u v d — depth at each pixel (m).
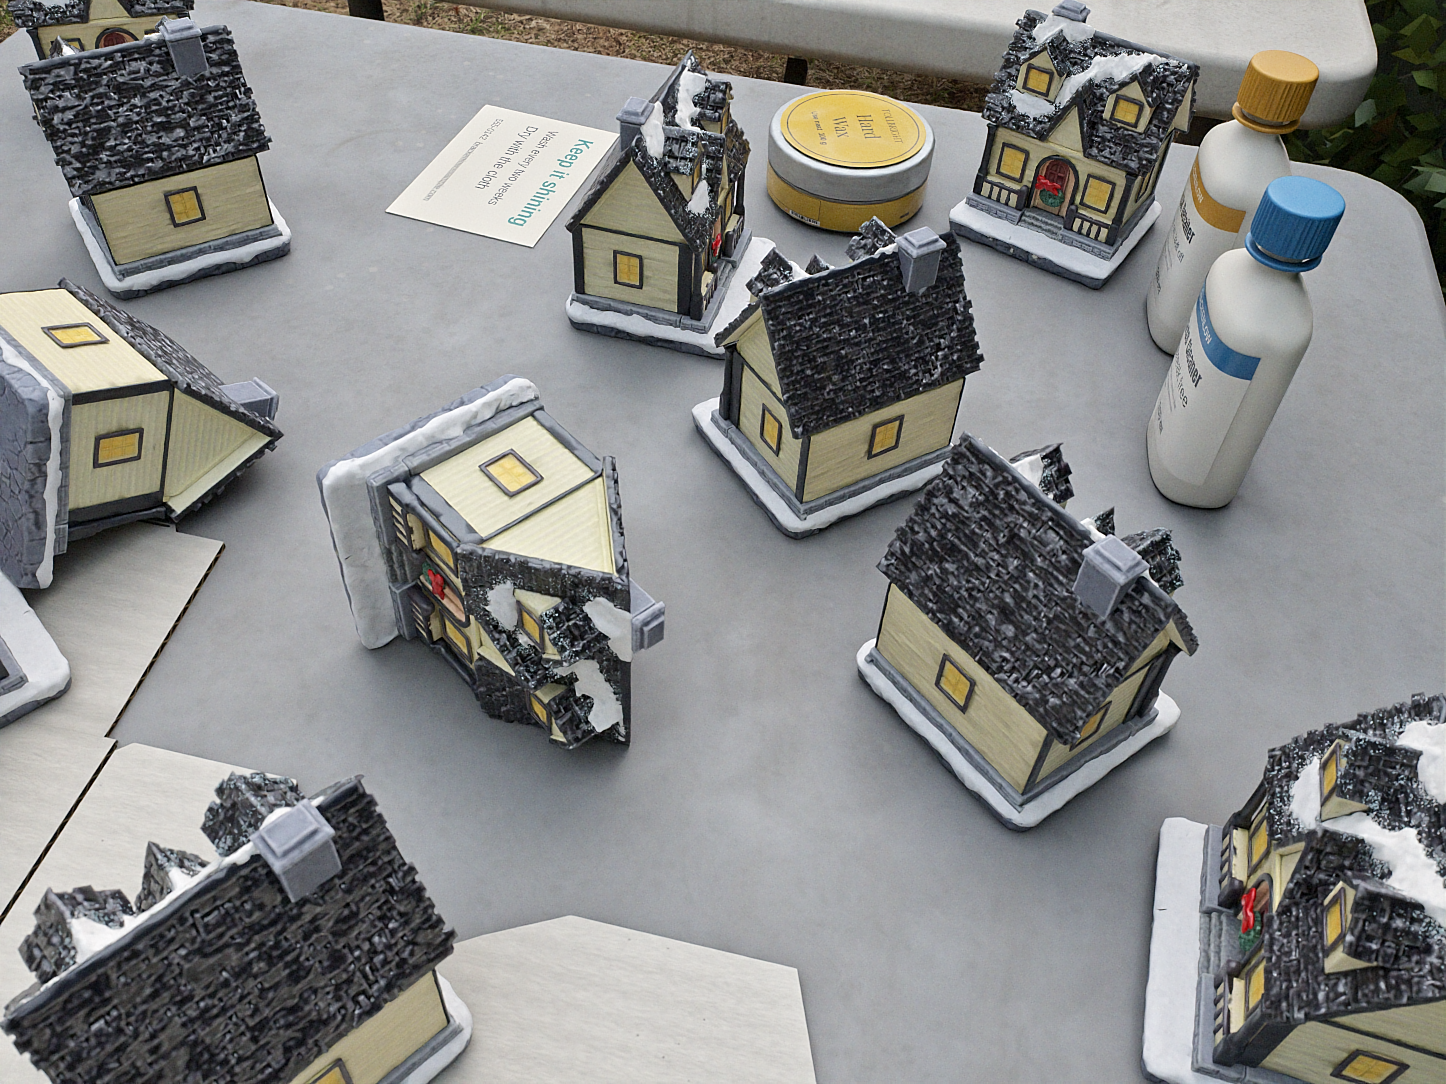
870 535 0.460
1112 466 0.491
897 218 0.586
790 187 0.581
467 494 0.364
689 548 0.452
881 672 0.406
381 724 0.397
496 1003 0.336
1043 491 0.363
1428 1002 0.267
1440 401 0.526
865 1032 0.338
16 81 0.647
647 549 0.451
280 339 0.520
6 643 0.396
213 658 0.411
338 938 0.276
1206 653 0.430
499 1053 0.327
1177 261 0.515
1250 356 0.421
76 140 0.492
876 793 0.388
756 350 0.438
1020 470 0.357
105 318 0.431
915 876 0.370
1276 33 0.747
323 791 0.301
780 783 0.389
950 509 0.367
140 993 0.252
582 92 0.665
